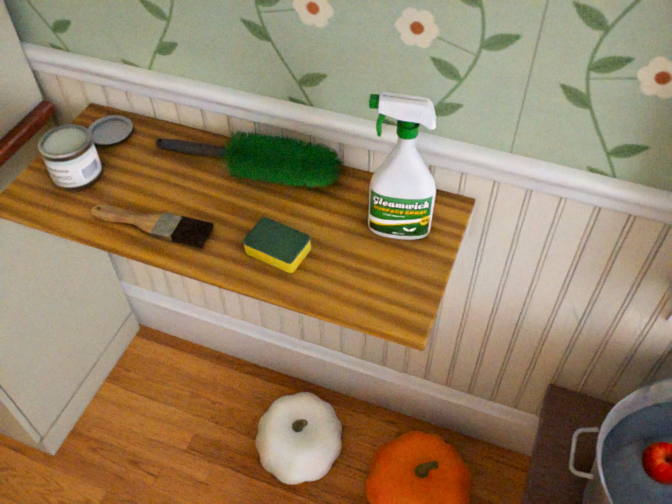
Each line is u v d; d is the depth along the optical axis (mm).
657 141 970
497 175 1115
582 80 944
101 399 1882
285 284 1060
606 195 1044
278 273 1075
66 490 1711
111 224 1149
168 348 1992
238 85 1196
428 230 1111
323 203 1177
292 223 1146
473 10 928
